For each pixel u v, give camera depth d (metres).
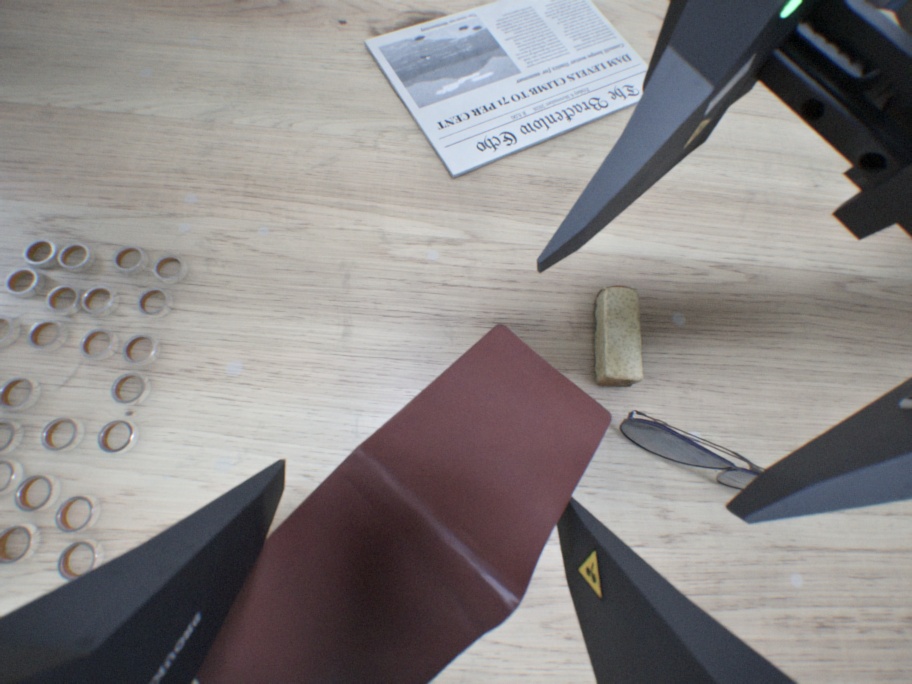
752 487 0.100
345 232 0.365
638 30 0.489
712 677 0.062
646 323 0.365
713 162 0.434
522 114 0.419
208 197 0.362
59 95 0.381
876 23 0.085
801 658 0.292
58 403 0.298
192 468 0.293
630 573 0.083
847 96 0.095
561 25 0.467
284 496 0.293
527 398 0.125
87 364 0.308
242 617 0.100
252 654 0.099
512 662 0.275
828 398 0.360
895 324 0.392
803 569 0.312
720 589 0.302
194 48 0.414
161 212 0.353
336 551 0.097
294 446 0.304
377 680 0.091
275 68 0.416
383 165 0.391
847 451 0.092
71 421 0.288
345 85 0.418
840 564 0.316
